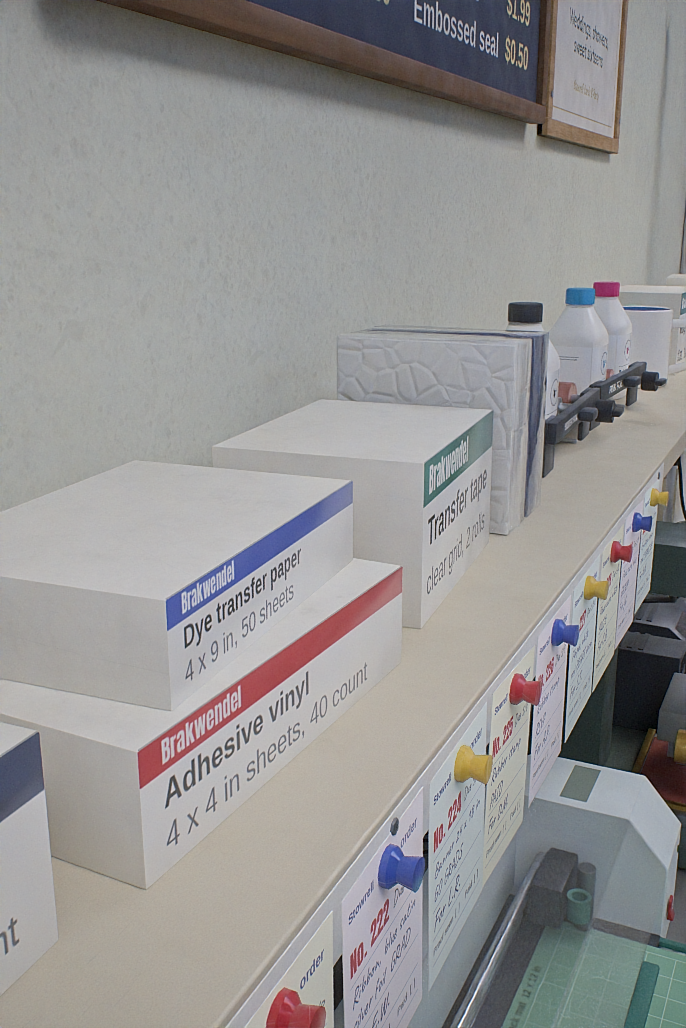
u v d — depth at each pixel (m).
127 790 0.325
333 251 0.845
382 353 0.708
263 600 0.404
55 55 0.533
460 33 1.003
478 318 1.204
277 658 0.391
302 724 0.417
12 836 0.285
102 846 0.337
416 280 1.016
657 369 1.293
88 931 0.314
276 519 0.422
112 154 0.582
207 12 0.609
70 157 0.552
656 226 2.220
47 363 0.554
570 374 1.095
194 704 0.350
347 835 0.362
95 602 0.344
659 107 2.088
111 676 0.350
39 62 0.523
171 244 0.643
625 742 1.217
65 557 0.376
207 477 0.491
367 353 0.712
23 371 0.539
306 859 0.349
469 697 0.466
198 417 0.693
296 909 0.324
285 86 0.745
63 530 0.408
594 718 1.114
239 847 0.356
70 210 0.556
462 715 0.452
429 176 1.015
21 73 0.513
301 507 0.440
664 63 2.080
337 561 0.476
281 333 0.783
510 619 0.557
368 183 0.891
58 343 0.560
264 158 0.731
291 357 0.802
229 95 0.682
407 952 0.417
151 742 0.325
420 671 0.493
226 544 0.390
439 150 1.031
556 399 0.933
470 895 0.495
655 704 1.226
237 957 0.303
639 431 1.043
